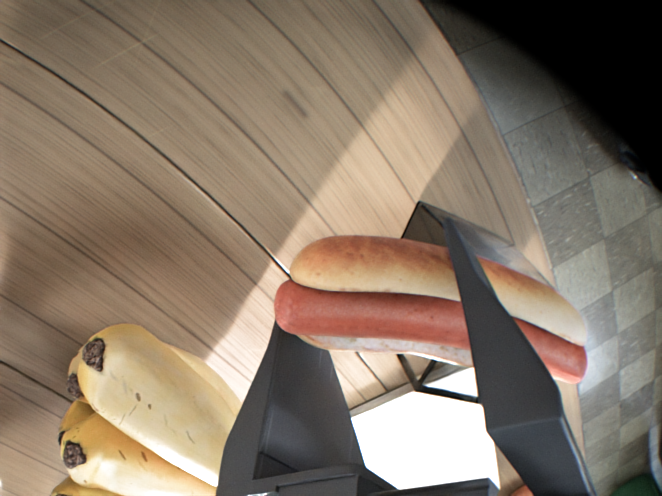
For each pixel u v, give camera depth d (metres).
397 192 0.217
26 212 0.212
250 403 0.176
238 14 0.134
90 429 0.253
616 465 1.917
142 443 0.237
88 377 0.219
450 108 0.168
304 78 0.163
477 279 0.113
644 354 1.264
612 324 1.161
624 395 1.464
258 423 0.169
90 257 0.241
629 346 1.237
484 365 0.107
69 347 0.291
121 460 0.256
